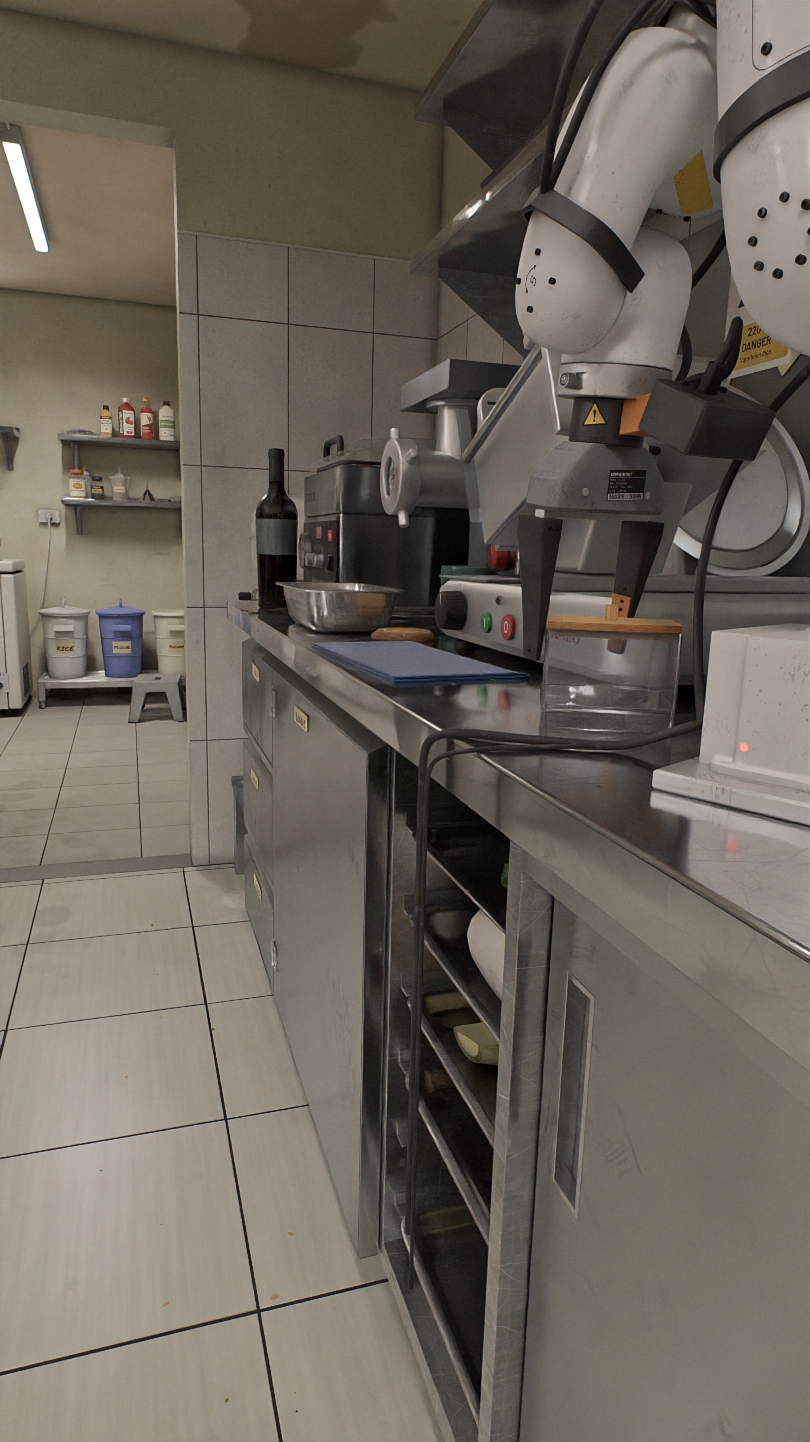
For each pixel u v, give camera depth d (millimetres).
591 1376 542
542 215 525
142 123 2226
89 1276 1170
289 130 2333
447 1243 1018
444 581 1266
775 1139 375
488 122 1784
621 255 509
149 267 4514
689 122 475
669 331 563
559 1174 584
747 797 432
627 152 479
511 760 528
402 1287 976
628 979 484
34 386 5118
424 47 2203
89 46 2158
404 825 938
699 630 559
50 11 2095
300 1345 1077
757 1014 304
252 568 2533
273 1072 1632
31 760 3871
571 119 487
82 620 5136
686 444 513
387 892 964
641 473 614
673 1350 455
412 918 921
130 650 5225
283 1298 1144
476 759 547
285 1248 1225
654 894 363
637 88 468
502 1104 604
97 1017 1806
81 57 2157
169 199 3610
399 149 2428
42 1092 1555
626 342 557
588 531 834
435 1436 971
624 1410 505
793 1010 287
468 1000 758
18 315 5021
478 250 1702
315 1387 1024
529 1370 634
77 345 5144
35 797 3321
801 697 431
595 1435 540
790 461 1120
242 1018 1815
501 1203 612
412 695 751
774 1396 381
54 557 5336
